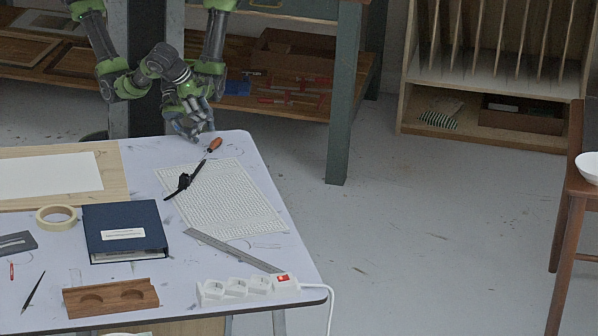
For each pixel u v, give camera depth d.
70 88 5.226
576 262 4.164
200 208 3.123
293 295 2.783
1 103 5.066
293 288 2.773
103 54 3.705
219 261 2.911
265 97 4.658
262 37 5.105
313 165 4.712
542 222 4.396
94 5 3.756
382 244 4.223
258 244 2.986
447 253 4.187
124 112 4.199
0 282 2.786
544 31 4.805
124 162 3.326
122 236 2.926
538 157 4.845
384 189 4.568
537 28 5.046
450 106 5.042
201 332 3.163
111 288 2.776
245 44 5.158
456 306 3.904
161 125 4.254
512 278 4.062
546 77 4.895
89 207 3.039
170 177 3.258
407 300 3.925
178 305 2.741
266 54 4.935
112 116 4.196
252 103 4.656
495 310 3.892
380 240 4.246
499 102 5.115
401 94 4.872
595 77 5.100
